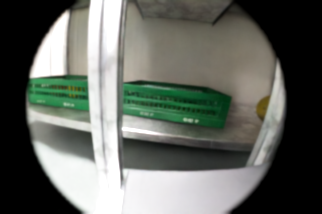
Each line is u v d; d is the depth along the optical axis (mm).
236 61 775
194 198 105
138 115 426
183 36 771
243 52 752
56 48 877
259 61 752
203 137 327
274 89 204
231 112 610
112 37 134
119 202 177
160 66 841
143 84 689
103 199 186
